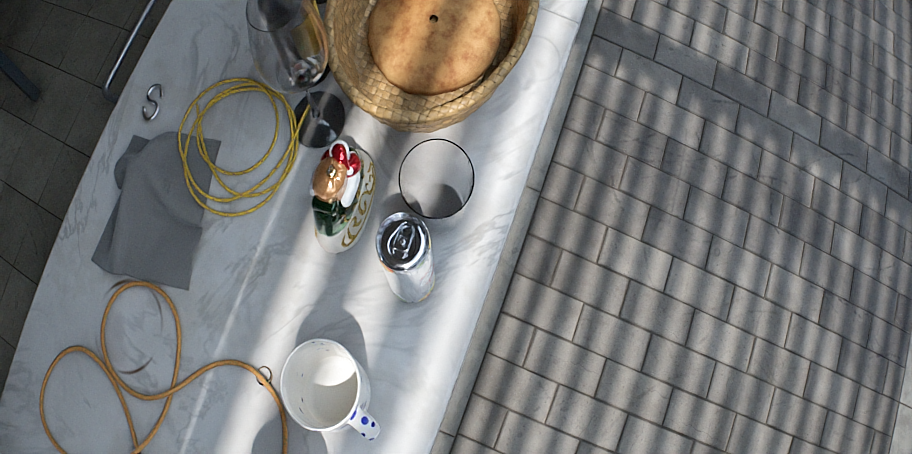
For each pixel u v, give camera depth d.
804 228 1.717
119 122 0.789
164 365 0.708
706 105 1.811
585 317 1.655
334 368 0.704
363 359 0.713
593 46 1.855
